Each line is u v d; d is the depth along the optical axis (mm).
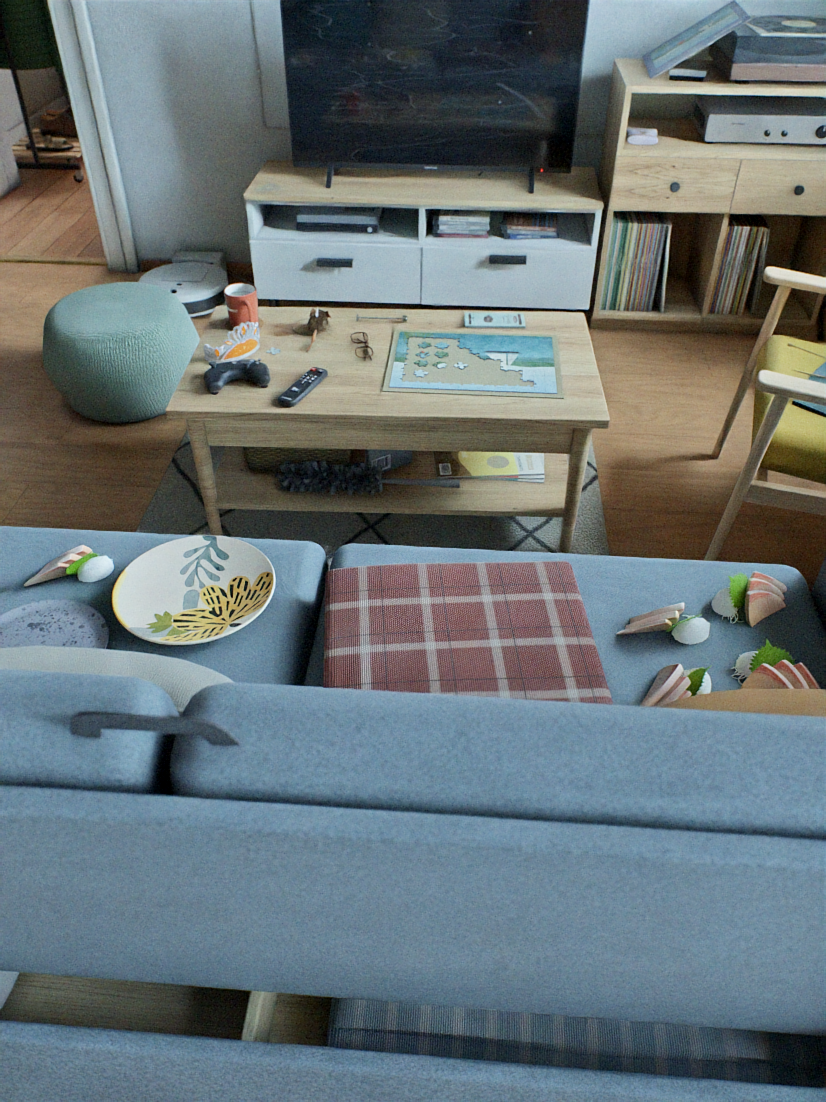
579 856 683
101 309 2632
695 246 3288
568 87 2846
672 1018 1105
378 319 2353
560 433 2040
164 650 1422
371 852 711
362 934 906
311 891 804
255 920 895
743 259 3041
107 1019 1274
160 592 1507
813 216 3154
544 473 2290
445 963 974
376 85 2886
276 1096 1085
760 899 729
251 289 2294
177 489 2480
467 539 2309
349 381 2099
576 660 1338
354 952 966
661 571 1569
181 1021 1272
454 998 1108
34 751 737
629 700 1342
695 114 2964
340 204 2996
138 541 1633
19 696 766
